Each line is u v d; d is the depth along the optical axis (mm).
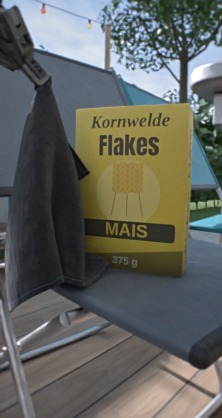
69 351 992
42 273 381
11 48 392
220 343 278
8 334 488
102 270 473
